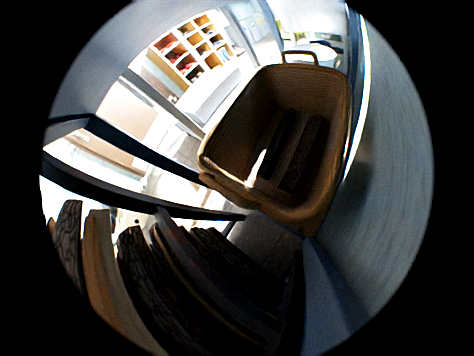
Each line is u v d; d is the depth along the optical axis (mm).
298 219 185
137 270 107
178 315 83
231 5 865
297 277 199
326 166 258
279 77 411
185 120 467
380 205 96
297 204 397
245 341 68
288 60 385
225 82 598
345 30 170
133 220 888
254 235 554
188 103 663
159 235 202
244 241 564
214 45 1060
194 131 524
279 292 190
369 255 71
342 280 74
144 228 1032
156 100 340
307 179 408
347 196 276
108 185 135
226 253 283
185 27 749
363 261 76
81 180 82
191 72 1291
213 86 595
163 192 1017
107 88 122
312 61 299
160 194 1034
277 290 196
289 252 453
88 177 100
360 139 288
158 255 196
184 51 925
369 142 200
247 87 401
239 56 1391
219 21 1018
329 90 316
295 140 477
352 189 253
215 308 107
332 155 226
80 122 79
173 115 418
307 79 342
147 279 108
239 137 464
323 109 411
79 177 80
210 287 112
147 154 271
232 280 194
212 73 704
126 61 115
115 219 941
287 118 468
